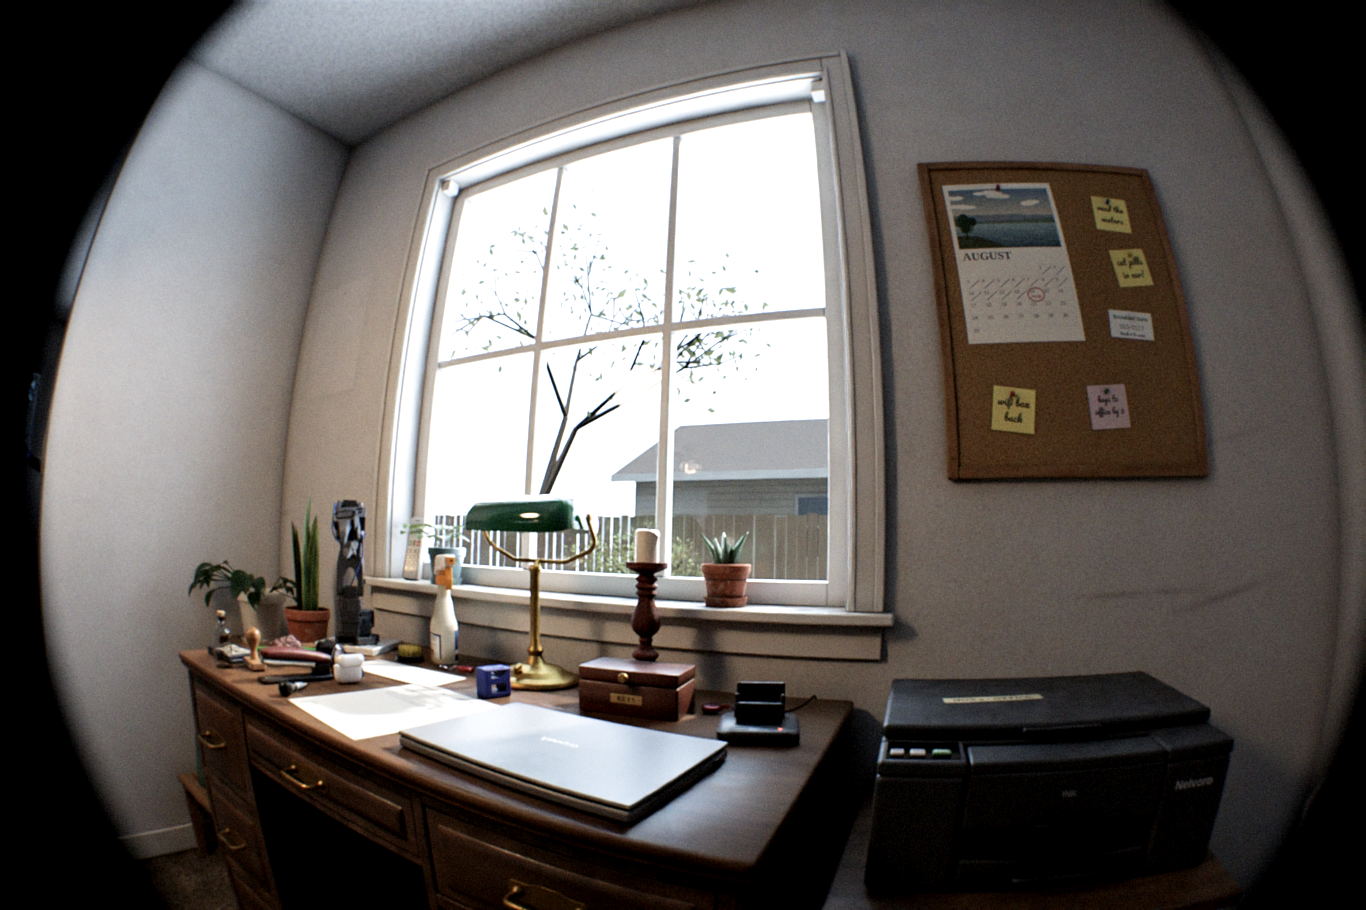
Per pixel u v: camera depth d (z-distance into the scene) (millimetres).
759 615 1028
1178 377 824
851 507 1016
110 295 959
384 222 1584
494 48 1386
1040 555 912
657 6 1274
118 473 1050
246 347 1473
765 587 1151
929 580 977
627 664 929
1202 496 805
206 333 1318
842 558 1106
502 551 1130
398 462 1440
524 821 498
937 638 962
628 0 1244
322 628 1315
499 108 1463
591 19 1313
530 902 505
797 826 634
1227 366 793
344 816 625
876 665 994
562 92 1379
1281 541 728
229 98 1174
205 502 1352
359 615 1169
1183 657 793
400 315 1466
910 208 1035
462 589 1260
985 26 989
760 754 709
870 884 555
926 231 1022
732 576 1079
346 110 1525
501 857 524
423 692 894
